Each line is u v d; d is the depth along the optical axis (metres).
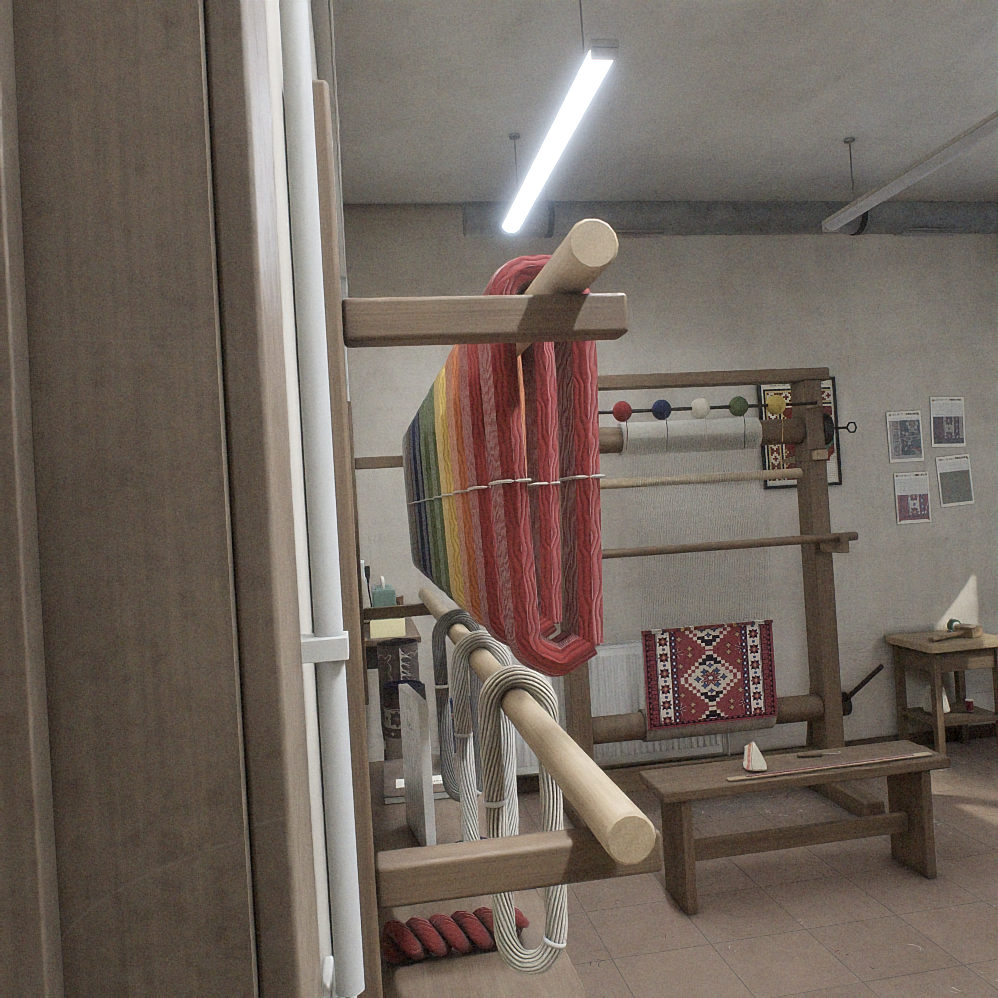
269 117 0.312
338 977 0.459
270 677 0.244
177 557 0.233
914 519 4.753
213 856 0.233
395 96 3.213
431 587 4.319
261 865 0.243
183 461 0.234
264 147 0.284
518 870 0.618
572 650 0.751
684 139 3.761
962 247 4.850
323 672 0.461
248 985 0.234
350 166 3.834
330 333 0.591
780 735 4.600
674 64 3.099
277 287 0.306
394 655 2.636
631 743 4.324
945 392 4.810
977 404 4.841
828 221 4.003
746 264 4.635
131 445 0.232
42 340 0.229
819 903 2.994
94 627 0.230
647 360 4.532
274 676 0.245
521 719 0.881
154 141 0.235
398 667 2.635
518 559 0.742
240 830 0.234
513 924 0.985
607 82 3.205
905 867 3.231
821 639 3.992
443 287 4.367
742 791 2.989
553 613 0.908
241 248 0.246
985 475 4.838
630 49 2.977
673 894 3.100
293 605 0.295
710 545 3.741
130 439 0.232
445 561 1.346
